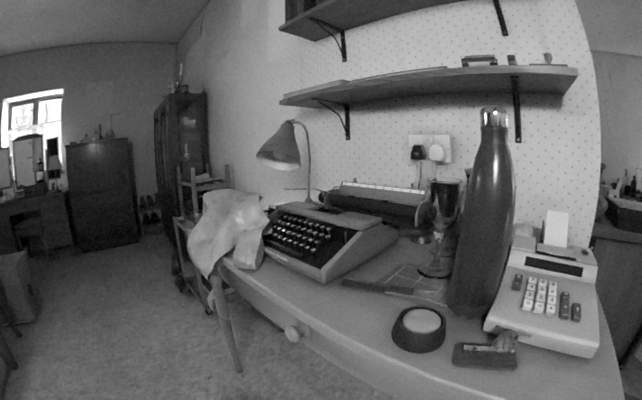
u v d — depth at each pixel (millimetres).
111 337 944
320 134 1129
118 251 2156
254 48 1429
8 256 804
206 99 2083
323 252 525
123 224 2313
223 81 1792
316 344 412
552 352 161
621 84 768
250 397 762
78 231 1917
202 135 2075
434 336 251
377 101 888
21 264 802
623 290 302
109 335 954
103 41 2053
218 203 748
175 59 2868
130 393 628
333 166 1101
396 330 284
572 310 175
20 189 1519
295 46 1158
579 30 276
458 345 243
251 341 1129
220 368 914
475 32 554
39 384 389
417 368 227
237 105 1659
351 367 351
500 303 265
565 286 225
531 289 252
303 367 953
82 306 1127
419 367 228
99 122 2307
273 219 701
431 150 714
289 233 589
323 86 796
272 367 950
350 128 1002
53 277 1355
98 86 2196
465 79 497
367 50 871
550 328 178
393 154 878
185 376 824
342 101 926
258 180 1570
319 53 1052
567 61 350
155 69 2703
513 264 330
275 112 1350
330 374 902
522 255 324
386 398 726
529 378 145
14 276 691
